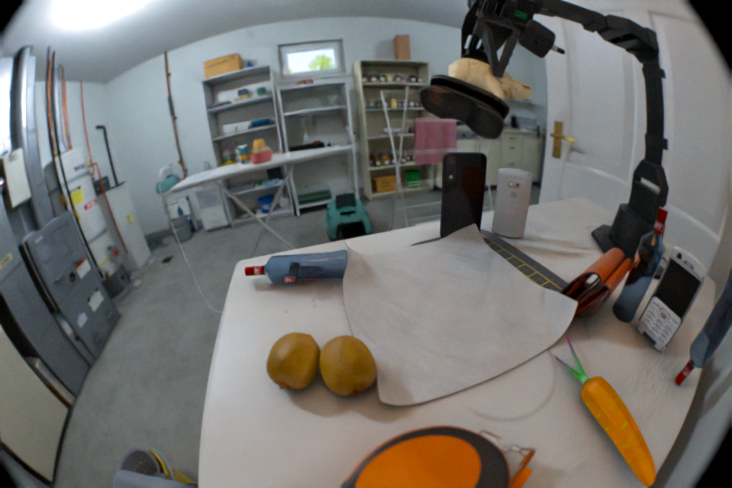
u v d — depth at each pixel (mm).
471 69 214
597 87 470
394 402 185
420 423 173
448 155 354
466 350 230
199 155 2667
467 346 234
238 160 2590
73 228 1070
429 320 274
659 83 134
